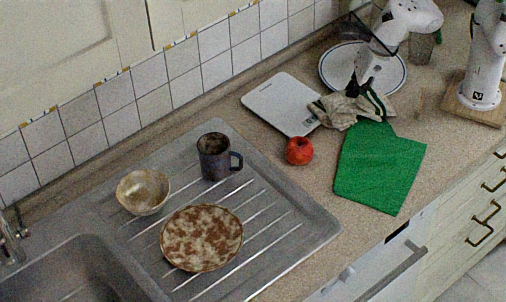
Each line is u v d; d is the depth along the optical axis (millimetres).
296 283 1613
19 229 1645
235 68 2004
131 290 1697
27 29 1102
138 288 1638
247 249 1682
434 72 2069
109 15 1196
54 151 1732
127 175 1768
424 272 2213
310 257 1659
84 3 1149
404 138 1896
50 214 1756
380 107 1931
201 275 1638
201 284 1622
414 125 1929
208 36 1862
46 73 1177
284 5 1988
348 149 1869
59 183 1788
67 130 1723
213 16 1358
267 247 1682
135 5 1219
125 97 1790
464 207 2121
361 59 1807
